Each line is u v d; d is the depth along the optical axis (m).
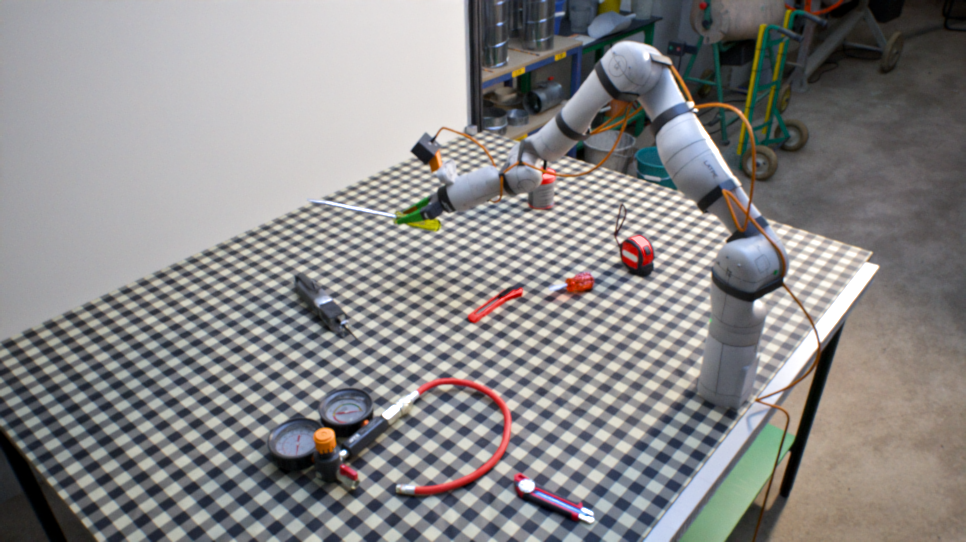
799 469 2.367
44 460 1.280
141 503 1.198
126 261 1.723
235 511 1.181
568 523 1.151
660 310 1.623
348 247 1.875
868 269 1.754
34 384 1.450
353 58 2.024
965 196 3.938
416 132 2.316
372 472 1.245
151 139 1.666
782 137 4.404
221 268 1.800
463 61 2.367
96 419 1.364
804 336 1.537
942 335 2.937
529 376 1.445
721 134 4.547
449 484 1.202
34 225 1.538
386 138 2.226
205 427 1.342
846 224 3.704
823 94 5.304
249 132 1.854
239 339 1.560
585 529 1.141
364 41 2.032
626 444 1.289
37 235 1.550
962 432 2.492
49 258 1.585
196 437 1.321
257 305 1.665
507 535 1.134
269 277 1.763
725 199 1.236
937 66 5.799
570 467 1.247
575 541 1.123
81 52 1.490
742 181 4.134
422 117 2.313
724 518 1.938
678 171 1.284
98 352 1.531
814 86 5.452
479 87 2.433
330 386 1.430
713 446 1.282
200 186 1.802
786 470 2.222
